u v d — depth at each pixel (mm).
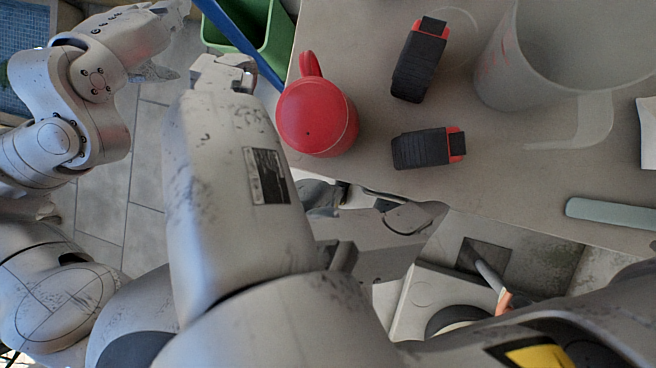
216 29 946
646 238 322
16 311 194
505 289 871
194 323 52
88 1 1448
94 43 237
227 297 60
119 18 268
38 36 1535
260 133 85
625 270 90
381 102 372
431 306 1149
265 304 52
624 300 70
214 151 73
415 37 284
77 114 222
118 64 252
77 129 225
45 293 201
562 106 325
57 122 219
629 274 88
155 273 218
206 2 477
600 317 65
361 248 95
